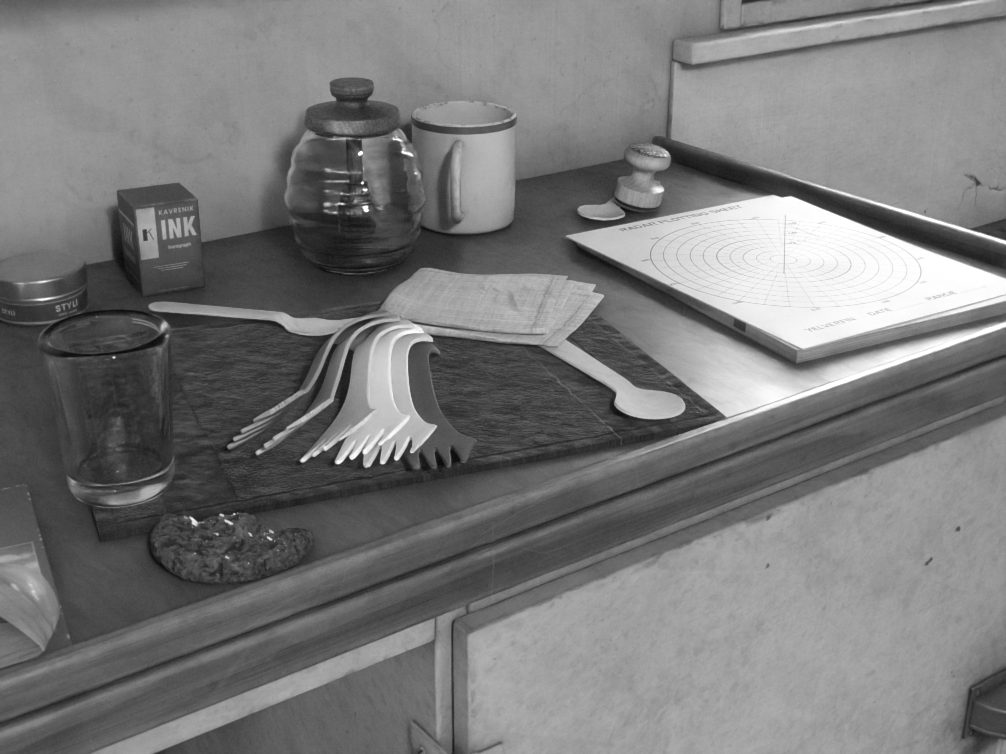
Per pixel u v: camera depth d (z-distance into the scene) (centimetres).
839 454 81.3
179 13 101.1
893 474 87.5
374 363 81.2
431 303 93.8
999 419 93.0
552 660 74.2
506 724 73.7
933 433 90.9
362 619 63.6
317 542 67.1
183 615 58.3
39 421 79.0
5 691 54.2
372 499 71.0
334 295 97.7
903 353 88.8
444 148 106.9
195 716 63.6
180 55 102.2
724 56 130.5
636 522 72.7
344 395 81.5
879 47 146.4
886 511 88.5
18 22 94.7
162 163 104.2
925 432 91.4
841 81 144.7
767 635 85.3
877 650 93.5
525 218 114.2
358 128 96.7
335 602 62.8
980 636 101.2
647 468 72.1
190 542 64.9
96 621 61.0
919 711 99.6
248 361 85.9
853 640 91.3
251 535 65.5
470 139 106.4
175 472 72.7
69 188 100.6
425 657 72.6
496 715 73.0
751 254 103.1
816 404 78.8
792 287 96.8
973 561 97.0
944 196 161.8
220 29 103.4
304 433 76.9
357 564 62.7
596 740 78.8
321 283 99.9
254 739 96.8
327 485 71.5
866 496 86.6
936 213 162.0
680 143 129.3
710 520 80.3
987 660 103.1
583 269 102.9
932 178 159.3
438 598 66.0
